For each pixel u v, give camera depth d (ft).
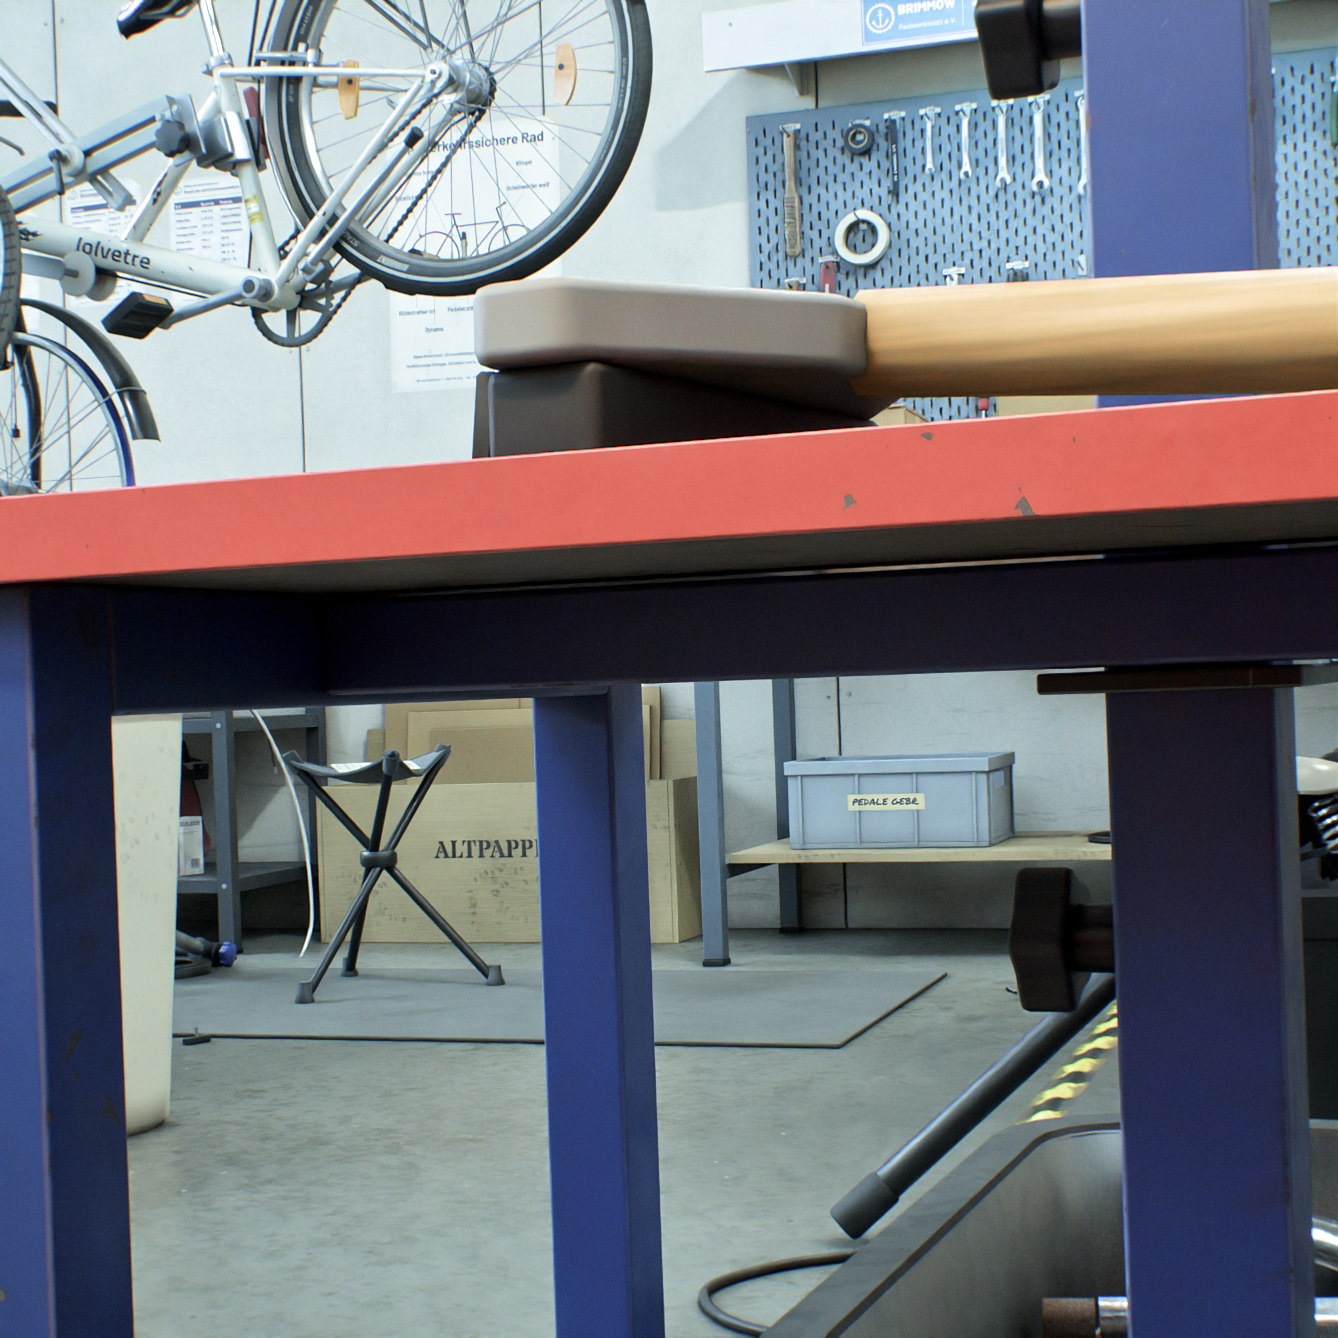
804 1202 7.678
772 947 15.051
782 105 16.068
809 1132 8.862
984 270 15.572
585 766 2.556
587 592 1.875
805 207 15.970
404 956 15.301
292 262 11.680
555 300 1.411
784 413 1.652
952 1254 3.082
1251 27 1.761
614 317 1.426
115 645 1.700
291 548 1.475
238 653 1.852
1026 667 1.736
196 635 1.798
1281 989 1.757
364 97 17.110
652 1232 2.606
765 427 1.624
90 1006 1.657
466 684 1.919
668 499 1.373
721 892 14.141
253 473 17.454
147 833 9.312
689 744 16.285
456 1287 6.745
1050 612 1.726
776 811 15.883
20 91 12.215
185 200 17.602
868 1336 2.705
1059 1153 3.688
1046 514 1.284
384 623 1.948
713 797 14.139
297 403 17.325
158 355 17.705
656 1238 2.616
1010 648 1.738
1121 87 1.792
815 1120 9.098
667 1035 11.271
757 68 16.105
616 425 1.434
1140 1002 1.797
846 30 14.853
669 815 15.505
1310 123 14.872
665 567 1.746
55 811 1.627
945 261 15.712
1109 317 1.455
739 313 1.470
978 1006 12.049
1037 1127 3.725
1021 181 15.482
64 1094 1.626
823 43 14.904
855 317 1.522
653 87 16.374
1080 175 15.408
